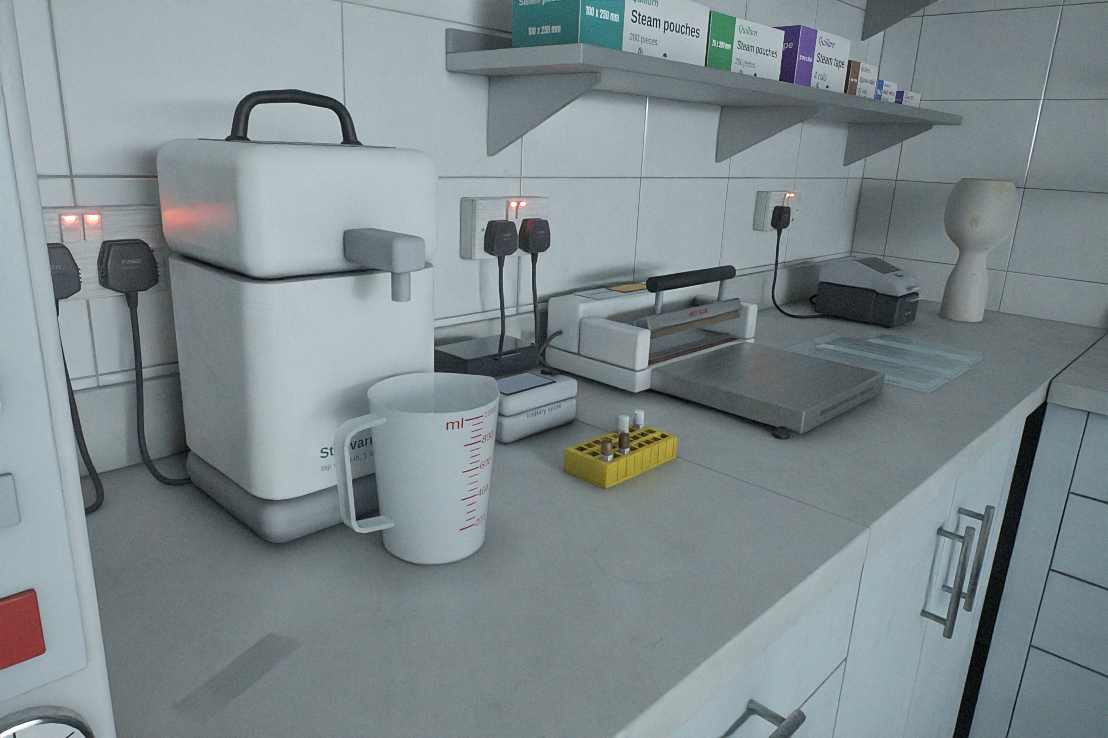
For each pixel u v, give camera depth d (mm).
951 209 1701
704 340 1262
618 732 469
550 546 682
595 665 528
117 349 787
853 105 1368
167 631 544
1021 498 1917
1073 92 1701
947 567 1128
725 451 918
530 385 936
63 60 699
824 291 1705
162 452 826
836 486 834
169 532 677
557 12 900
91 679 313
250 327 603
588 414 1024
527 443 915
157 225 755
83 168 729
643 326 1109
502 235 1064
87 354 767
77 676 309
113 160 746
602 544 690
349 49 900
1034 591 1382
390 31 933
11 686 288
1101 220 1706
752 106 1440
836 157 1911
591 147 1244
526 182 1156
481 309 1146
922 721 1249
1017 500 1924
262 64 830
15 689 289
